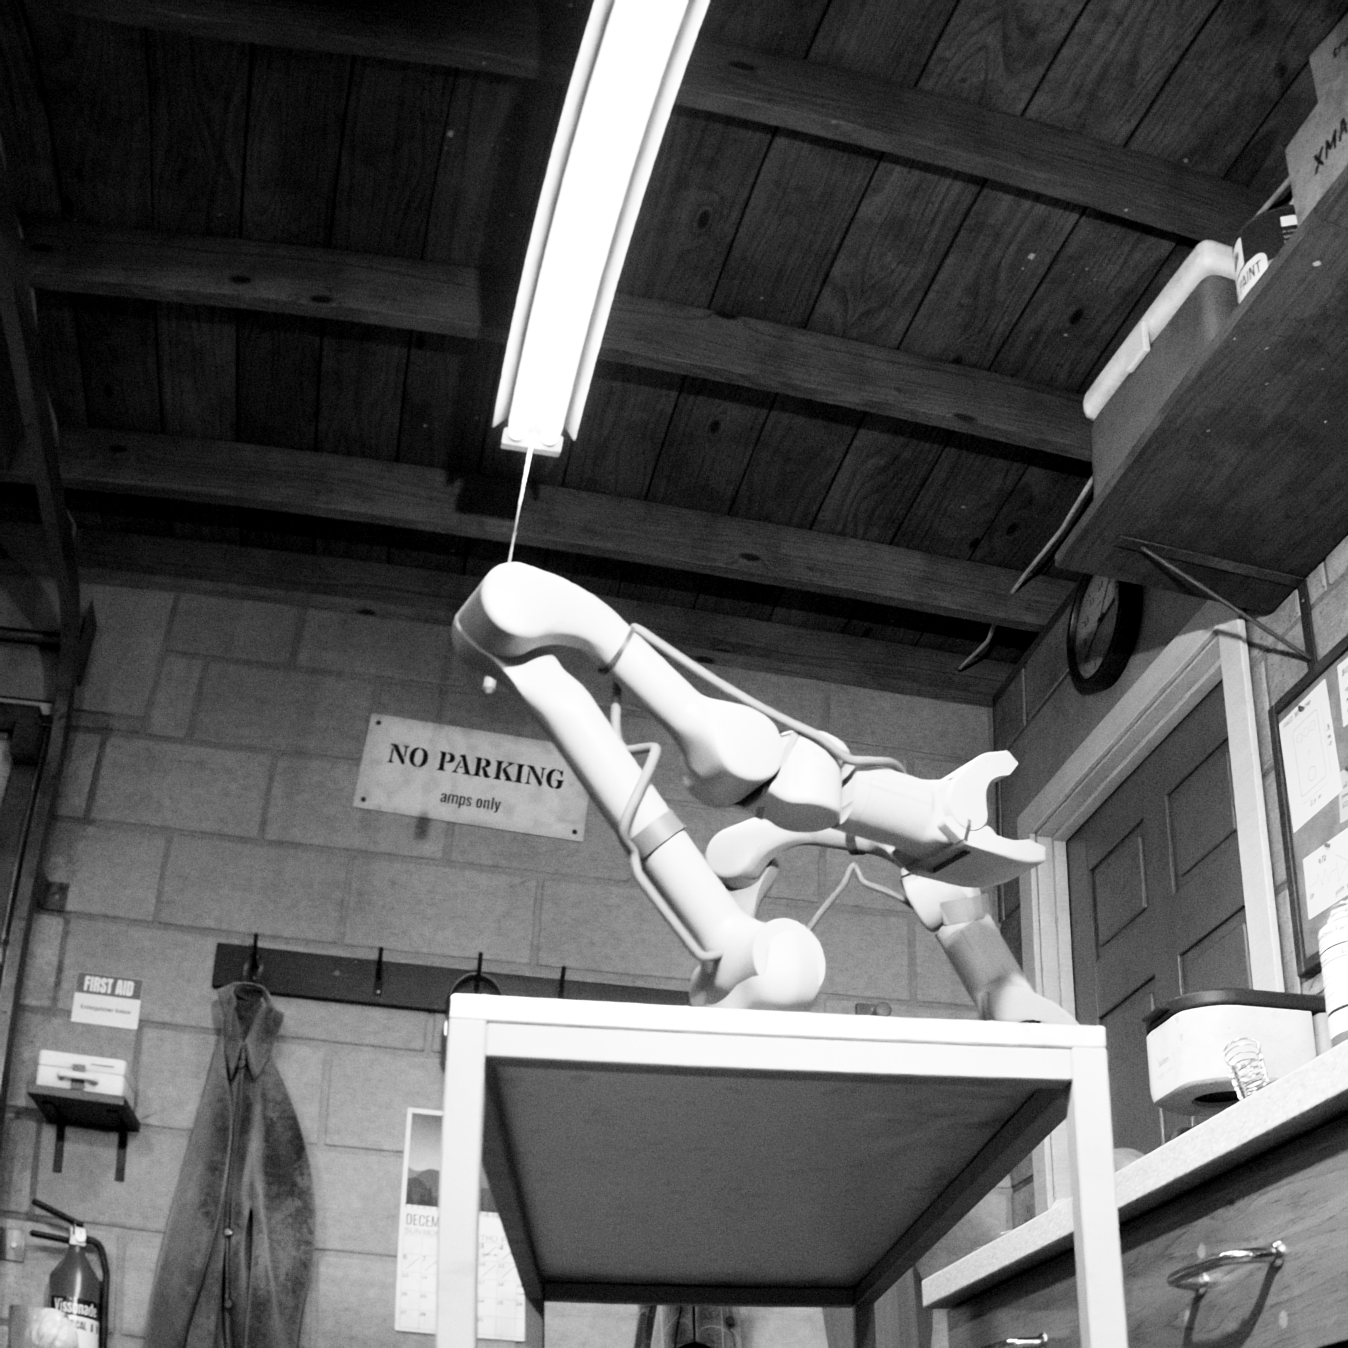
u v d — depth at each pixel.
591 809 3.124
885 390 2.739
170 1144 2.429
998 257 2.604
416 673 3.019
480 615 1.087
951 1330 1.824
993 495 3.244
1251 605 2.505
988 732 3.691
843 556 3.289
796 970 1.163
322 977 2.686
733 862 1.770
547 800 3.075
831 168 2.354
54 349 2.245
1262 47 2.228
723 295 2.587
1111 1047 3.055
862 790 1.315
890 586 3.321
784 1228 1.529
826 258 2.546
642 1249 1.586
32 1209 2.230
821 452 3.039
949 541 3.378
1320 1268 1.135
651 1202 1.384
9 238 1.591
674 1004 3.046
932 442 3.058
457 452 2.839
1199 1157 1.262
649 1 1.573
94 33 1.692
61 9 1.535
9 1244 2.173
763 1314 2.923
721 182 2.338
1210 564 2.380
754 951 1.156
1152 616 2.959
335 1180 2.585
